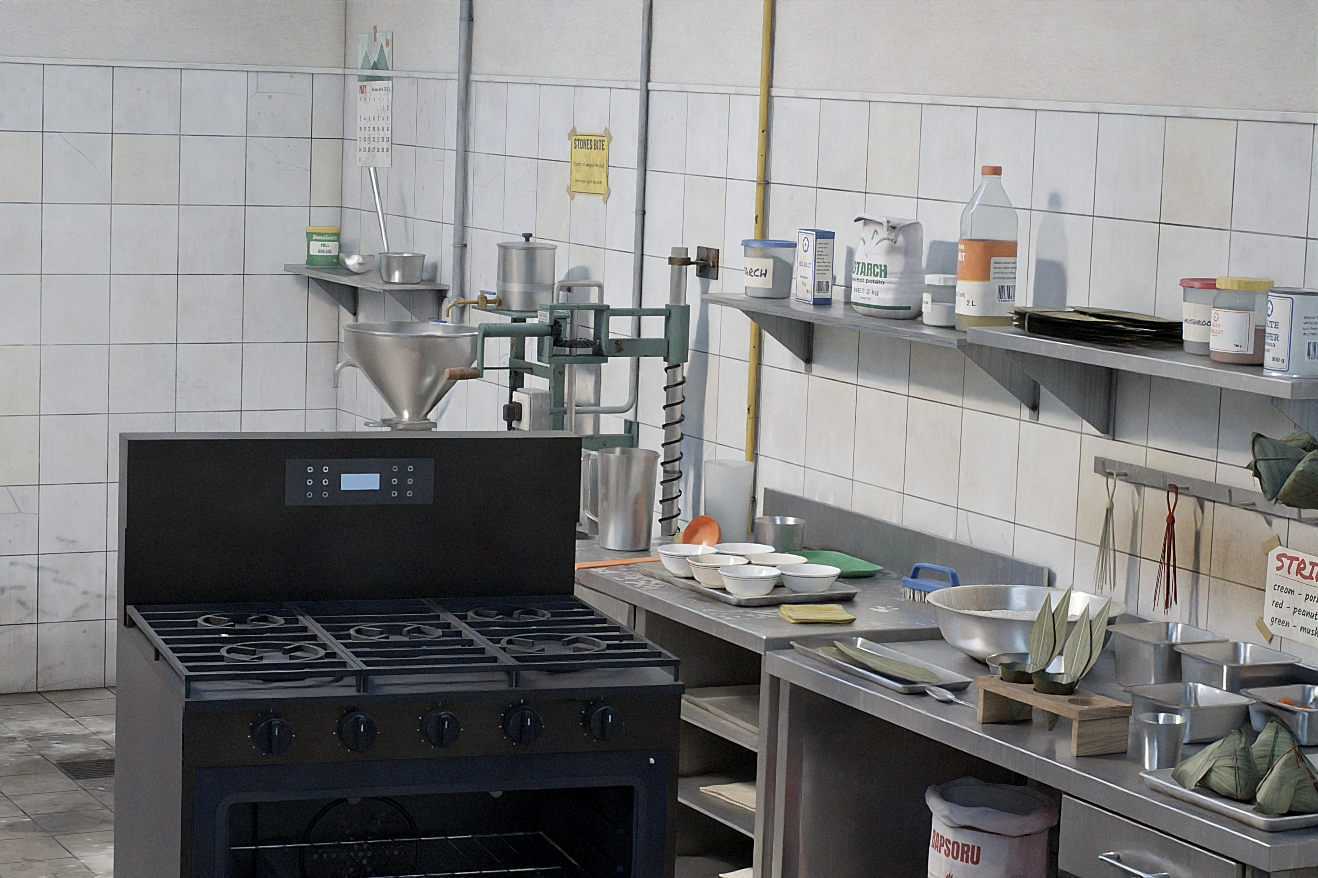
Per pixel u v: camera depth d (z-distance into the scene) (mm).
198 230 8557
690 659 5815
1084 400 5360
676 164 6871
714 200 6712
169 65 8449
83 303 8428
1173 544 5179
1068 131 5491
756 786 5375
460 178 7907
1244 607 5070
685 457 6868
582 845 4757
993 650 5137
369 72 8516
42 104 8301
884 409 6088
